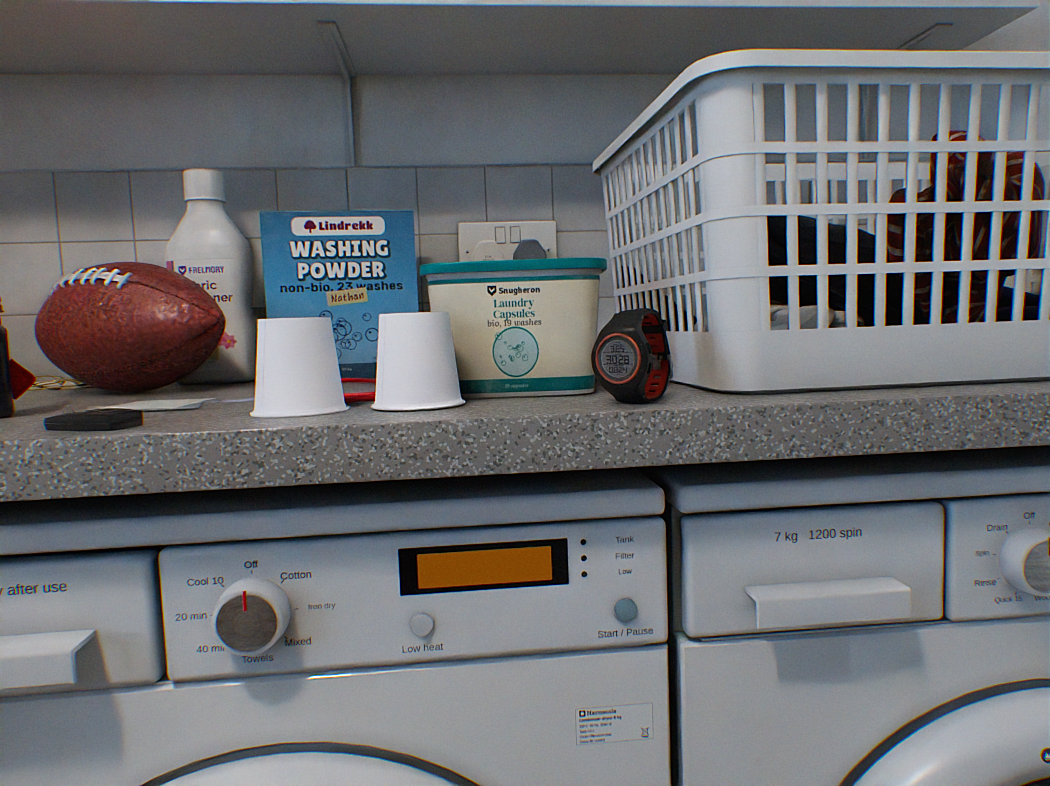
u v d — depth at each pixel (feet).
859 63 1.831
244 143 3.502
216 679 1.812
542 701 1.886
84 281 2.637
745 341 1.945
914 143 1.914
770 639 1.938
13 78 3.381
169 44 3.081
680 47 3.307
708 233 1.965
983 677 2.004
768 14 2.983
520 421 1.687
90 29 2.910
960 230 2.034
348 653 1.812
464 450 1.680
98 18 2.813
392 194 3.563
